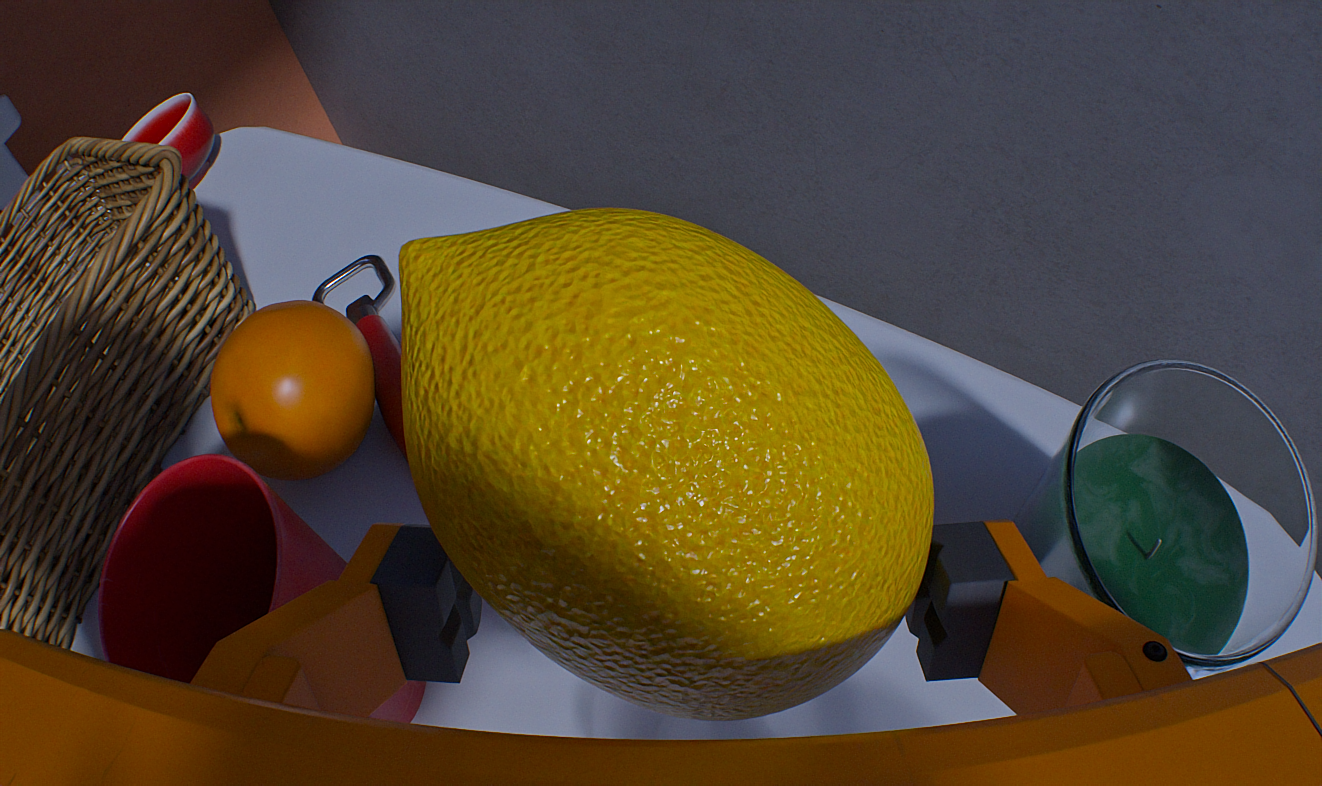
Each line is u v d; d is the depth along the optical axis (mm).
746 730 217
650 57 782
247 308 327
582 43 814
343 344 253
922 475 87
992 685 94
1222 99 433
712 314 74
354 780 52
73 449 237
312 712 59
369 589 90
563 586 74
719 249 82
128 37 824
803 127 757
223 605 208
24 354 383
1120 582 169
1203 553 167
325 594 88
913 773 53
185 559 191
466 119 1074
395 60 1027
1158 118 493
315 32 1060
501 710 229
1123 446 186
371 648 91
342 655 87
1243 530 165
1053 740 54
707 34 712
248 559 212
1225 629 153
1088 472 185
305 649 81
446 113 1087
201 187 425
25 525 217
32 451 214
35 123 736
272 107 1171
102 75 815
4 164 589
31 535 223
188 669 181
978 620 92
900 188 752
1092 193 604
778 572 74
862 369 84
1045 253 701
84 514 255
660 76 801
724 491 71
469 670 238
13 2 585
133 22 818
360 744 56
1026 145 610
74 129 813
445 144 1168
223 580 206
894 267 860
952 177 698
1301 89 368
